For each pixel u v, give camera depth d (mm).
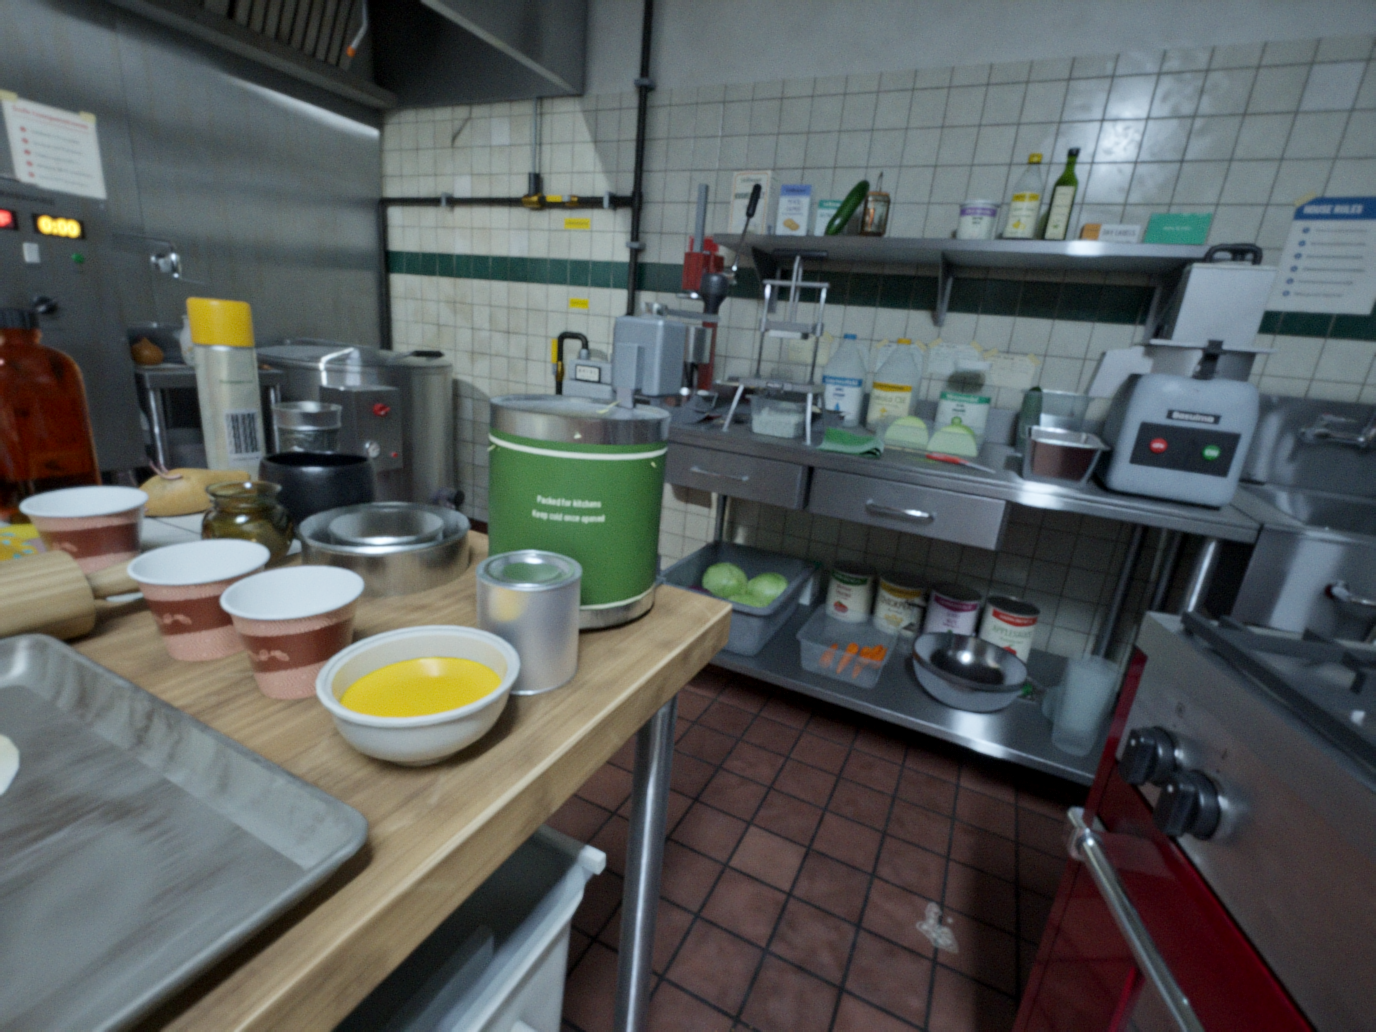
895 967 1246
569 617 449
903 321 2138
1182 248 1542
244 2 2243
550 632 438
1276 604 1252
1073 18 1775
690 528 2678
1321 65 1585
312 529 627
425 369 2475
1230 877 543
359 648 392
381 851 307
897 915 1361
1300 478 1750
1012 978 1246
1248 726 542
